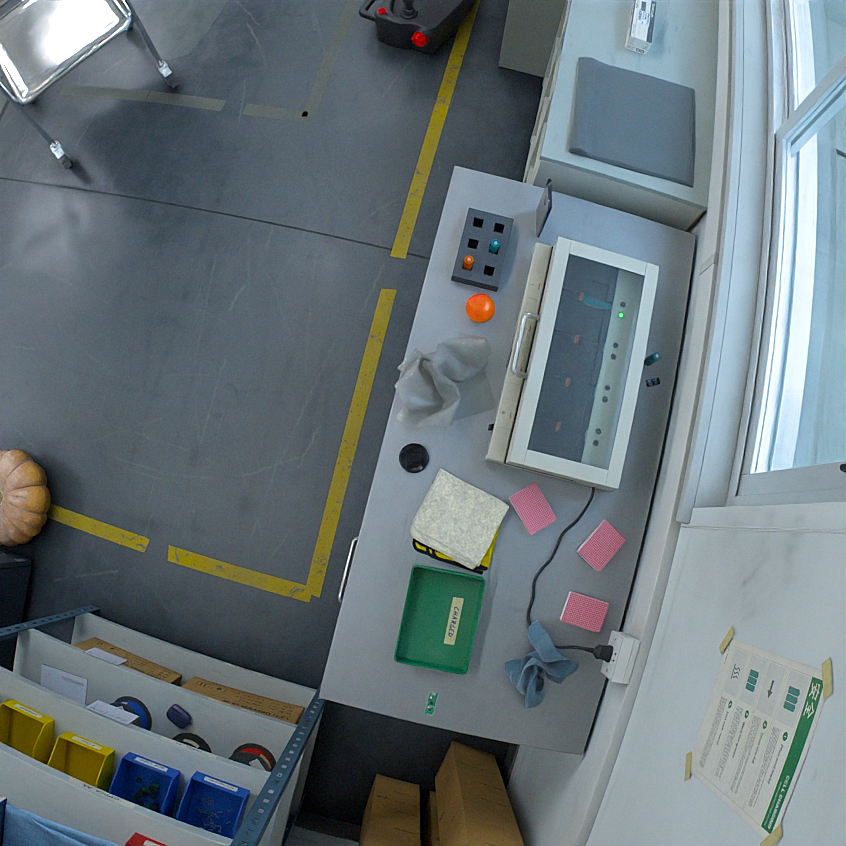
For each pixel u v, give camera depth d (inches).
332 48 95.81
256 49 96.02
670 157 57.65
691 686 39.62
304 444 88.75
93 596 86.51
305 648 85.66
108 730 51.93
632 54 59.35
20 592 82.89
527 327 56.40
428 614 56.00
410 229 92.00
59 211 93.20
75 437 89.10
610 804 45.48
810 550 30.49
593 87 58.13
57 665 66.30
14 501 81.26
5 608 79.25
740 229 50.82
